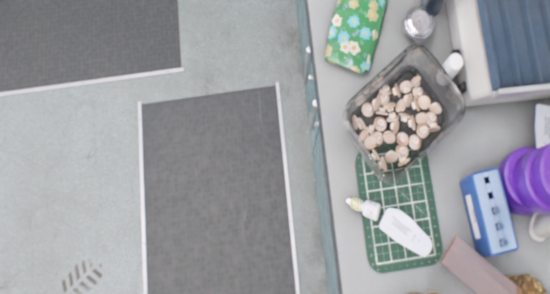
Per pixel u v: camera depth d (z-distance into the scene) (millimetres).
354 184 843
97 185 1732
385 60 896
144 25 1872
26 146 1761
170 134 1775
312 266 1678
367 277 807
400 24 913
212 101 1806
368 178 842
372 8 898
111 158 1755
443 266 813
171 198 1722
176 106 1800
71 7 1886
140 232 1697
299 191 1736
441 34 910
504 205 777
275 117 1796
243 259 1678
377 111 853
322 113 871
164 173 1742
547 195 701
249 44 1863
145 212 1710
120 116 1791
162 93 1813
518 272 813
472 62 835
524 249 821
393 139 843
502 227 769
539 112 855
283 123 1793
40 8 1883
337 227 825
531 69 782
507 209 775
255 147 1769
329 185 841
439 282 807
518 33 796
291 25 1883
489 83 812
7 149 1757
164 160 1753
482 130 868
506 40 791
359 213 831
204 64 1842
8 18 1871
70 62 1834
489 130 868
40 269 1664
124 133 1777
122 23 1873
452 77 849
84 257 1675
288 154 1767
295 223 1710
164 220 1704
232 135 1778
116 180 1737
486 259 817
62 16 1876
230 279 1662
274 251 1685
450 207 836
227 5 1899
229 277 1663
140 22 1875
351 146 858
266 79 1831
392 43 904
